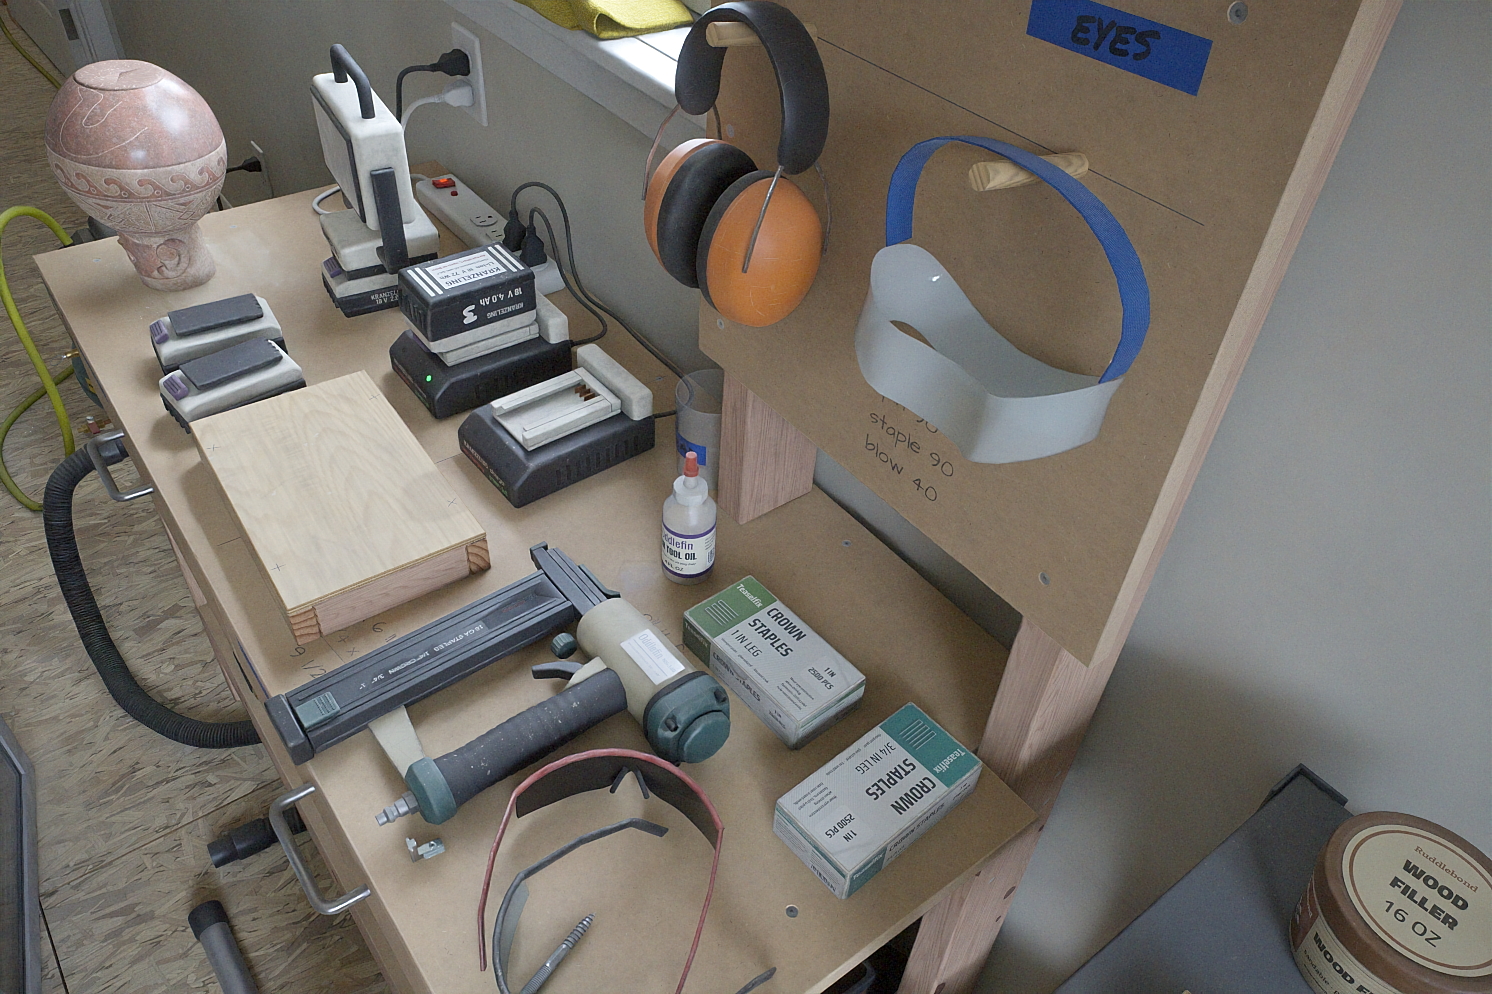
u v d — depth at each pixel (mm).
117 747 1739
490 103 1401
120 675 1795
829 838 749
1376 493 641
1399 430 616
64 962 1485
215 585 938
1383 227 582
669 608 947
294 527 933
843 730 862
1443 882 591
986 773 839
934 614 959
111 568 2022
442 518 951
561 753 831
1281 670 741
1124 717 882
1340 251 605
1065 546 661
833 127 688
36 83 3587
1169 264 532
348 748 824
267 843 1603
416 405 1138
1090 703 836
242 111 2428
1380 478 635
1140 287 507
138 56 3150
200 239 1270
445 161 1593
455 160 1562
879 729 820
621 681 832
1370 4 425
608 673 837
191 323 1131
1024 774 835
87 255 1320
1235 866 675
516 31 1246
